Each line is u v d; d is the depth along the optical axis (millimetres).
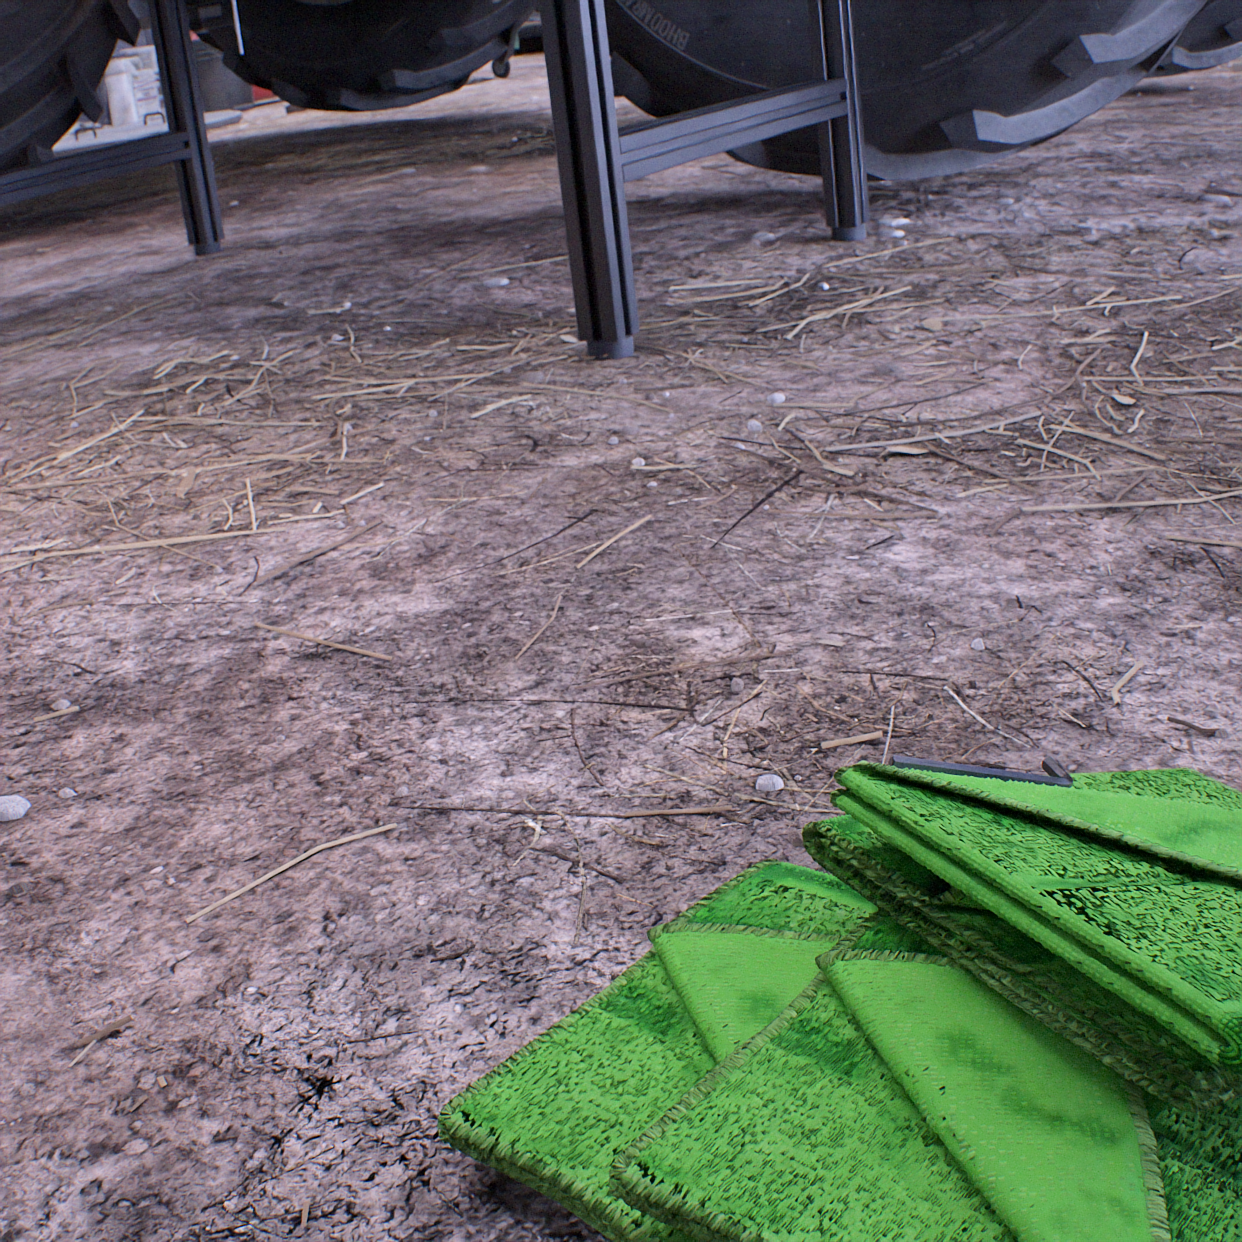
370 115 5766
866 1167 471
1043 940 486
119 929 720
